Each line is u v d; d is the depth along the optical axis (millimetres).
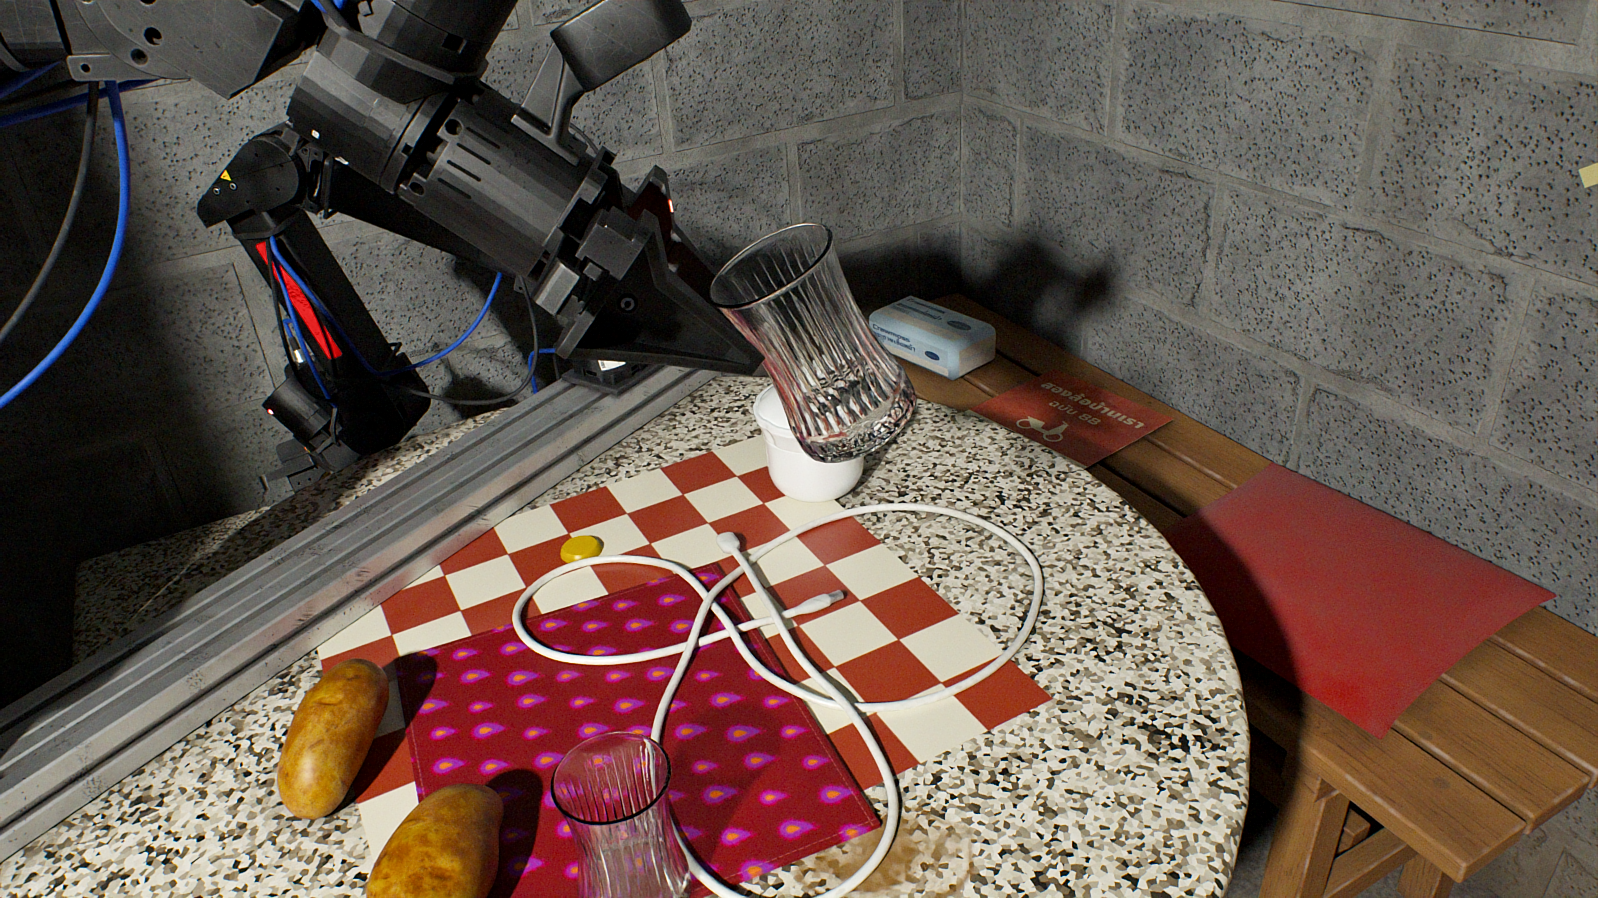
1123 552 817
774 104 1668
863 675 723
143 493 1468
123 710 680
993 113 1766
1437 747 996
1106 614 759
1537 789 947
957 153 1870
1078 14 1534
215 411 1470
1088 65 1547
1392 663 1034
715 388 1085
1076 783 634
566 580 832
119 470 1441
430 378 1593
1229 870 582
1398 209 1197
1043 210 1729
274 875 615
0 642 1459
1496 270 1122
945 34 1761
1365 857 1203
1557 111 1024
